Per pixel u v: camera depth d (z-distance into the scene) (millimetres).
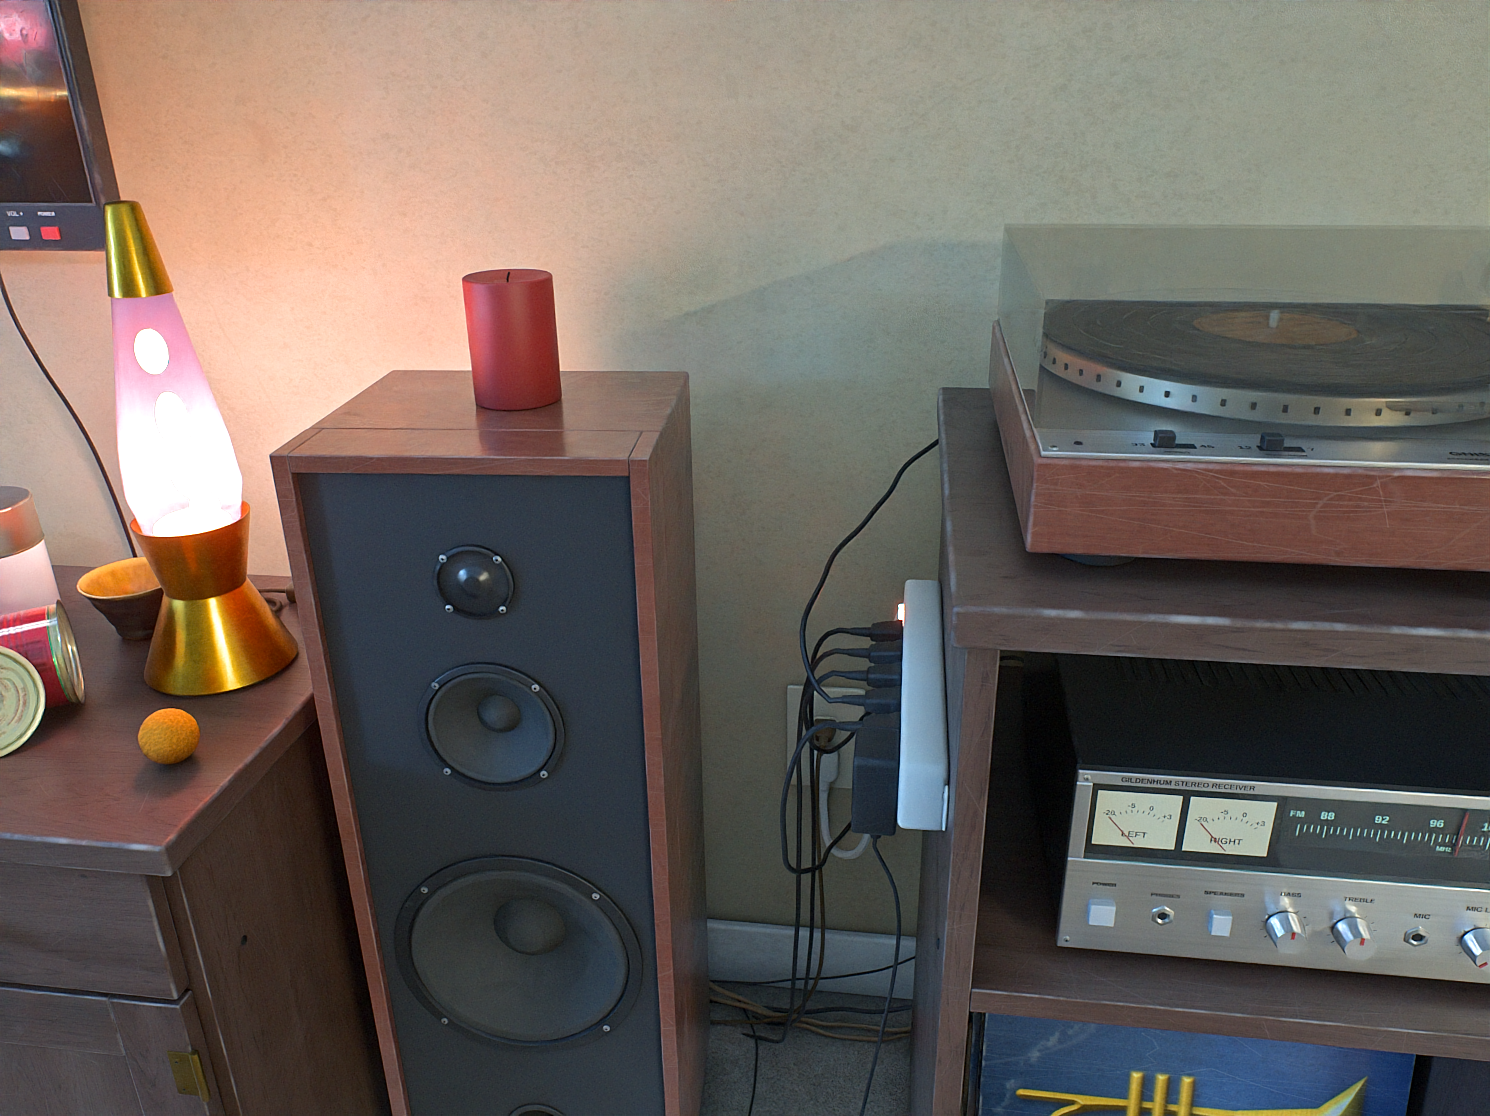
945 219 1028
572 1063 1019
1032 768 923
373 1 1023
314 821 1001
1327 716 748
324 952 1029
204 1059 873
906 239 1040
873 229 1040
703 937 1205
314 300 1144
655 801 889
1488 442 610
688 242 1069
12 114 980
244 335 1170
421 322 1137
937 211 1026
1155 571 640
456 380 979
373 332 1149
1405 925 702
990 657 631
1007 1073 893
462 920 983
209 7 1046
